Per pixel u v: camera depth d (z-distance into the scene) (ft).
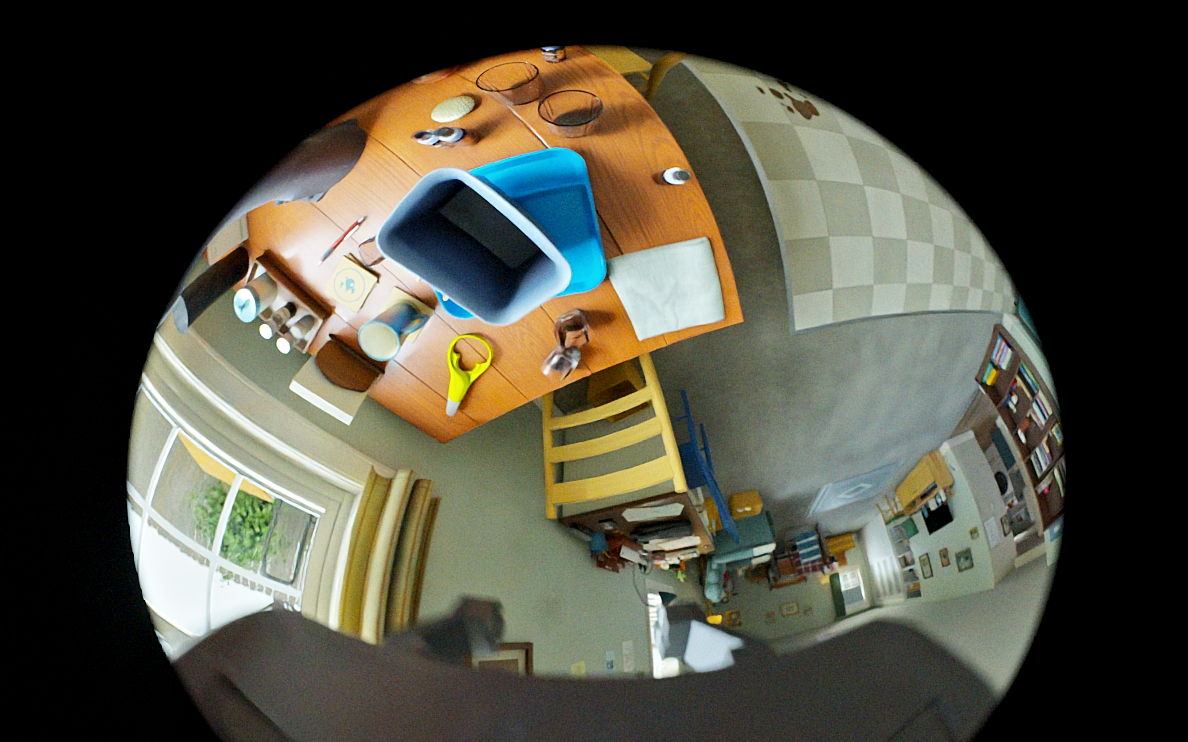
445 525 2.482
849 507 11.600
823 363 4.078
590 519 4.098
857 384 4.394
